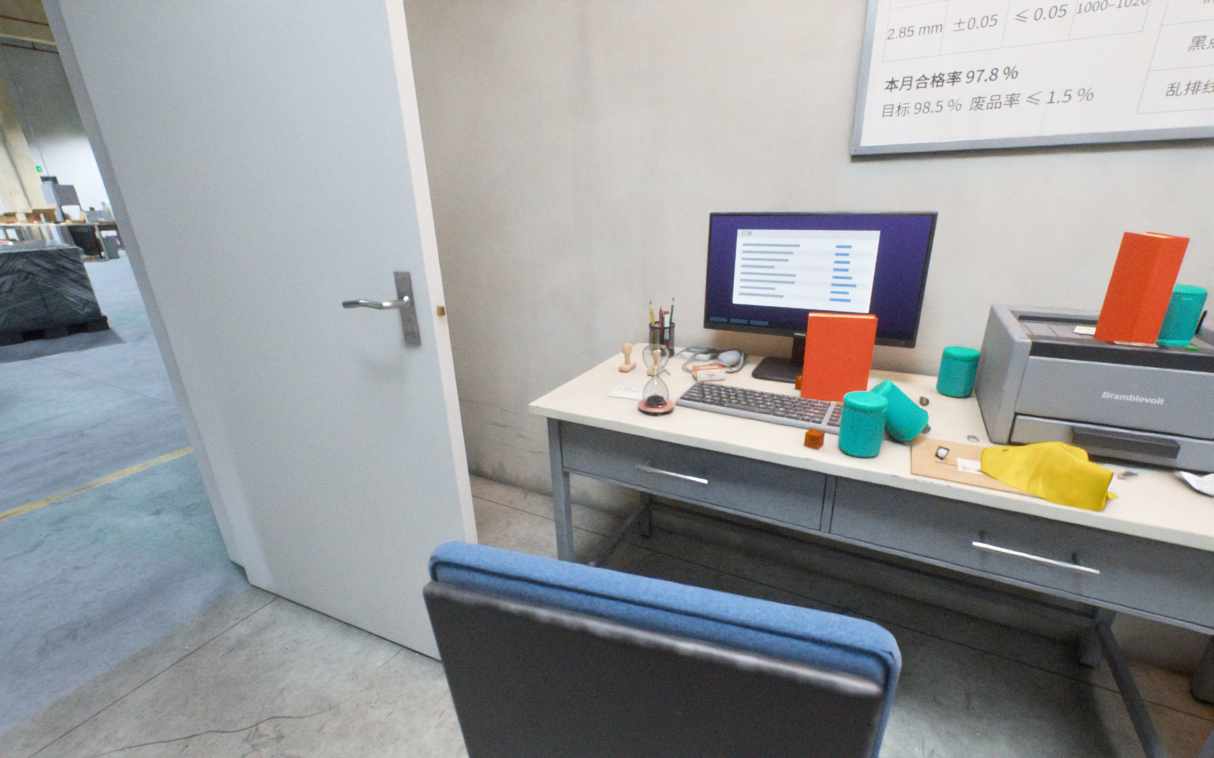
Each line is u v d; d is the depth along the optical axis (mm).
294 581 1643
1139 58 1059
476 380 2244
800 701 400
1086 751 1196
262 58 1021
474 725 560
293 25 967
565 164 1733
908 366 1447
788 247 1345
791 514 1082
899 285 1251
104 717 1328
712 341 1691
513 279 1982
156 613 1662
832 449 1023
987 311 1323
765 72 1383
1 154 14060
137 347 4780
